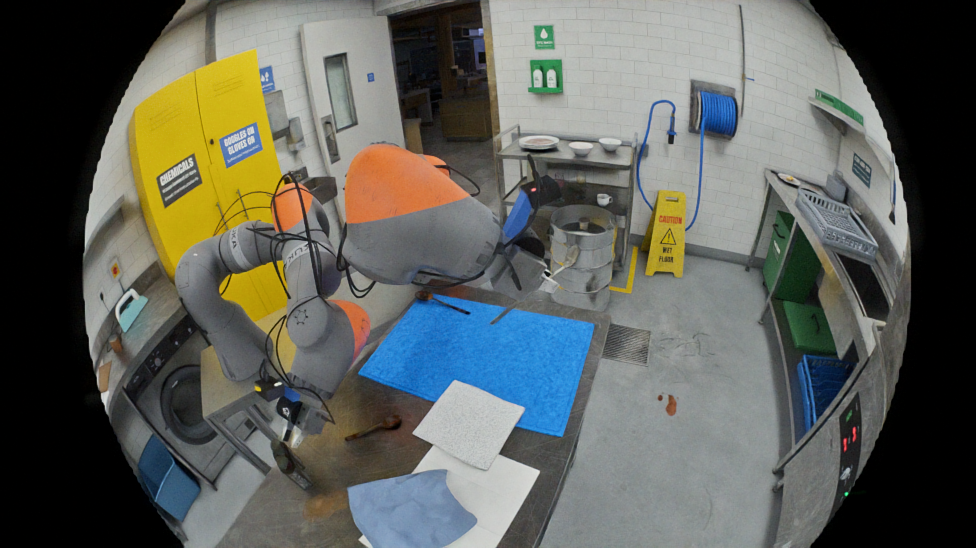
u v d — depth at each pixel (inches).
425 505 19.26
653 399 64.74
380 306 47.36
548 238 104.06
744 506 40.50
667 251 94.42
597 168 103.17
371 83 100.55
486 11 85.48
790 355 55.73
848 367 45.19
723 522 39.54
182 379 43.10
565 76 90.29
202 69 39.42
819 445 29.84
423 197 14.98
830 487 20.10
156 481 36.52
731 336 74.85
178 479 38.46
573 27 80.33
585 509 48.30
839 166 61.97
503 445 25.04
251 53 49.18
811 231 48.77
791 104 63.53
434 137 260.72
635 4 69.14
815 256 64.68
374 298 48.94
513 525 19.57
